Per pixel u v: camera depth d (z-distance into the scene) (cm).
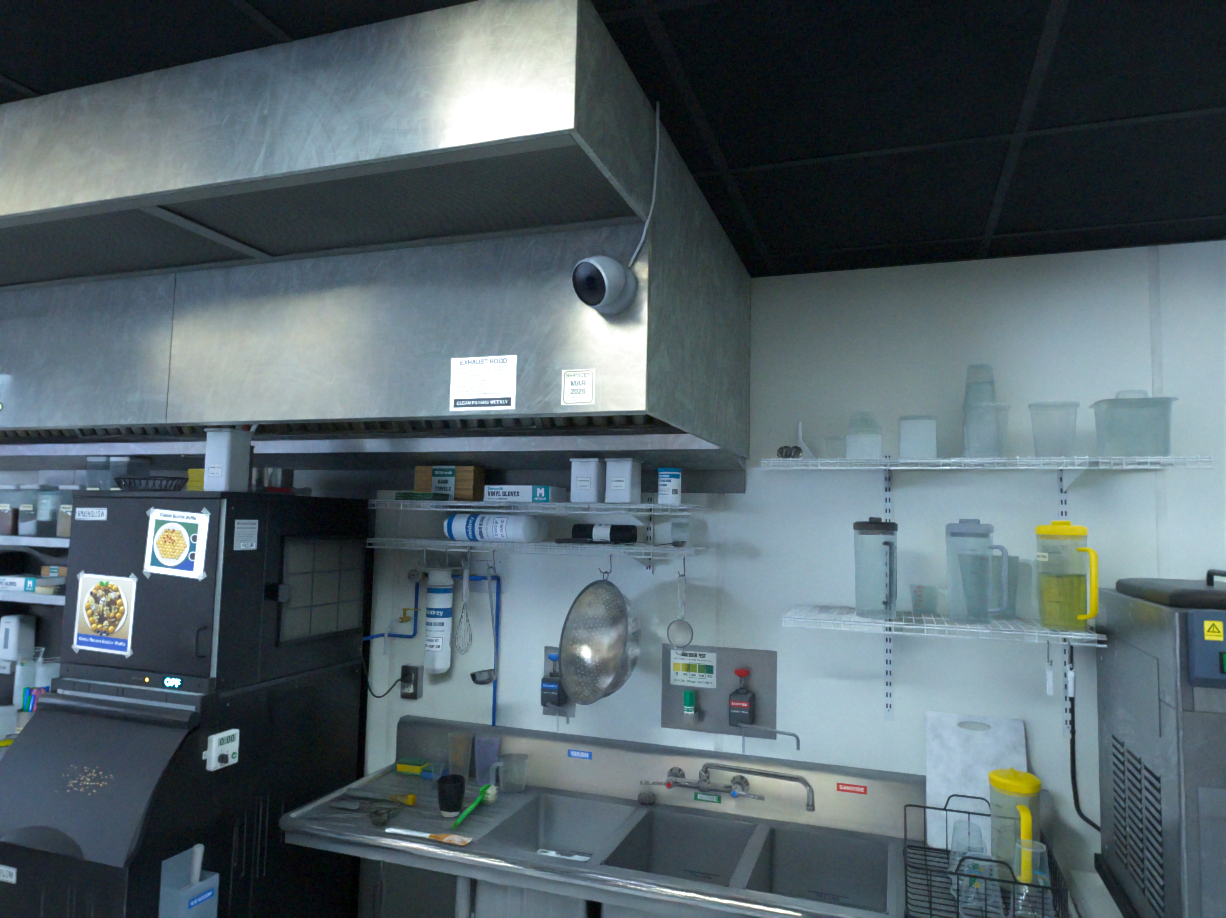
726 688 253.5
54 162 154.2
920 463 223.4
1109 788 198.6
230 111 140.4
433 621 276.0
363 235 166.4
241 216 157.3
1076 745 221.1
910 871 199.6
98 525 234.5
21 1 128.2
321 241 170.6
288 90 136.4
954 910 184.9
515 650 278.8
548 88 119.8
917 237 223.3
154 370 193.2
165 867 203.3
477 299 165.3
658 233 159.5
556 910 207.4
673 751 253.3
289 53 137.0
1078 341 229.0
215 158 140.6
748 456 255.2
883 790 230.8
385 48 130.4
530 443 245.1
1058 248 229.5
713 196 198.5
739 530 256.5
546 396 158.3
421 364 168.4
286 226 162.2
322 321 177.8
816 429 251.2
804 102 153.5
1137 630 174.7
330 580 261.9
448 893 279.7
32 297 209.4
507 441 247.6
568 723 252.8
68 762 212.6
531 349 160.2
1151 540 219.2
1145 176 182.0
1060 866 220.0
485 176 136.5
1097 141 166.2
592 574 271.7
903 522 240.5
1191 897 147.7
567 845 253.0
